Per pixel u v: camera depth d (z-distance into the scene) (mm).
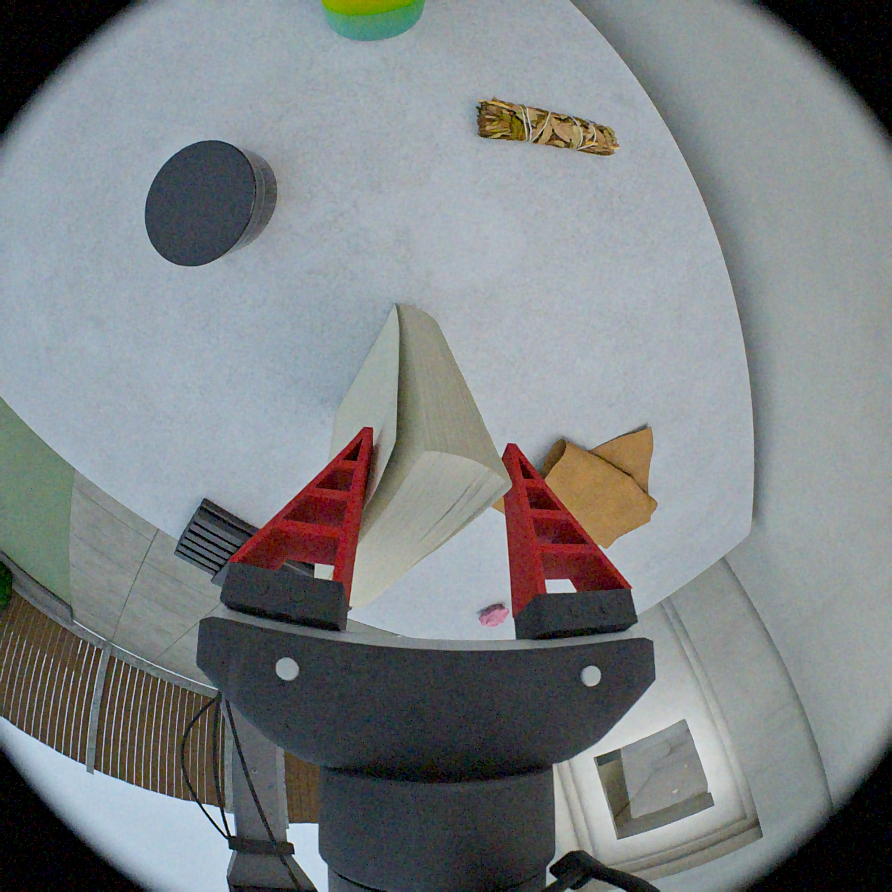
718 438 418
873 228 72
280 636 71
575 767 1274
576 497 391
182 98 114
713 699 1042
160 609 1921
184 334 234
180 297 215
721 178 206
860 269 109
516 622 109
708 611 1211
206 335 240
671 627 1476
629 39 131
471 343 287
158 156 139
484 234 234
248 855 111
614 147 176
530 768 57
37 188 90
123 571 1609
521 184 212
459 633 632
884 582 172
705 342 316
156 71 85
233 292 225
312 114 157
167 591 1772
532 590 101
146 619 2026
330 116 161
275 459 325
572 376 321
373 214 213
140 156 131
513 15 115
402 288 251
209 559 365
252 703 58
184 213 144
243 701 58
